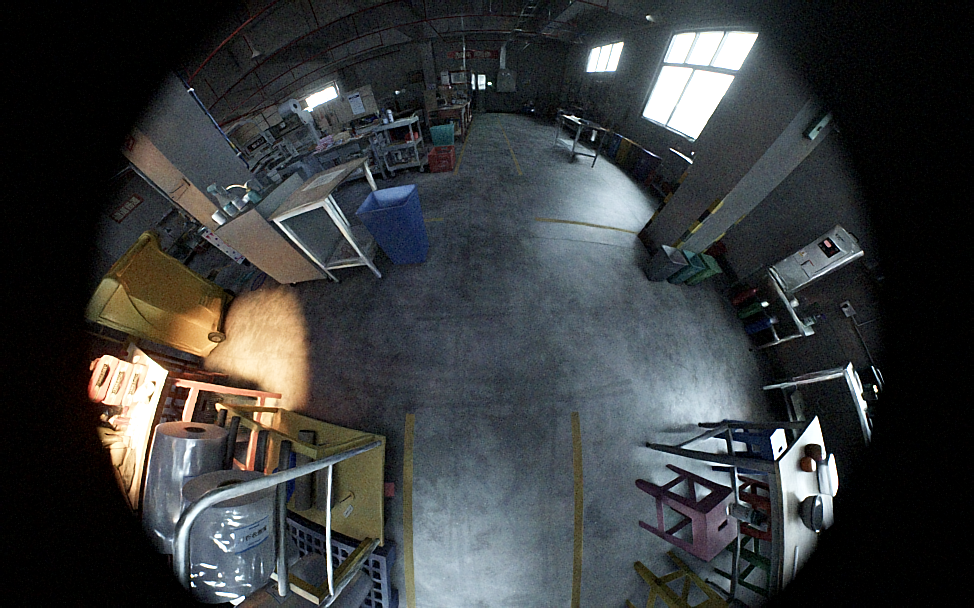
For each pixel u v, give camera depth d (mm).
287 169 1677
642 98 1950
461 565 546
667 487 548
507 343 1143
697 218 929
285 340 1135
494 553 584
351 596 267
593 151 3287
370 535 501
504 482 781
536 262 1444
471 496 746
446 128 2079
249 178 759
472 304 1270
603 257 1494
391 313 1244
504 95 5423
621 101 2495
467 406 976
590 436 872
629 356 1079
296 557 358
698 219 920
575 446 852
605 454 814
